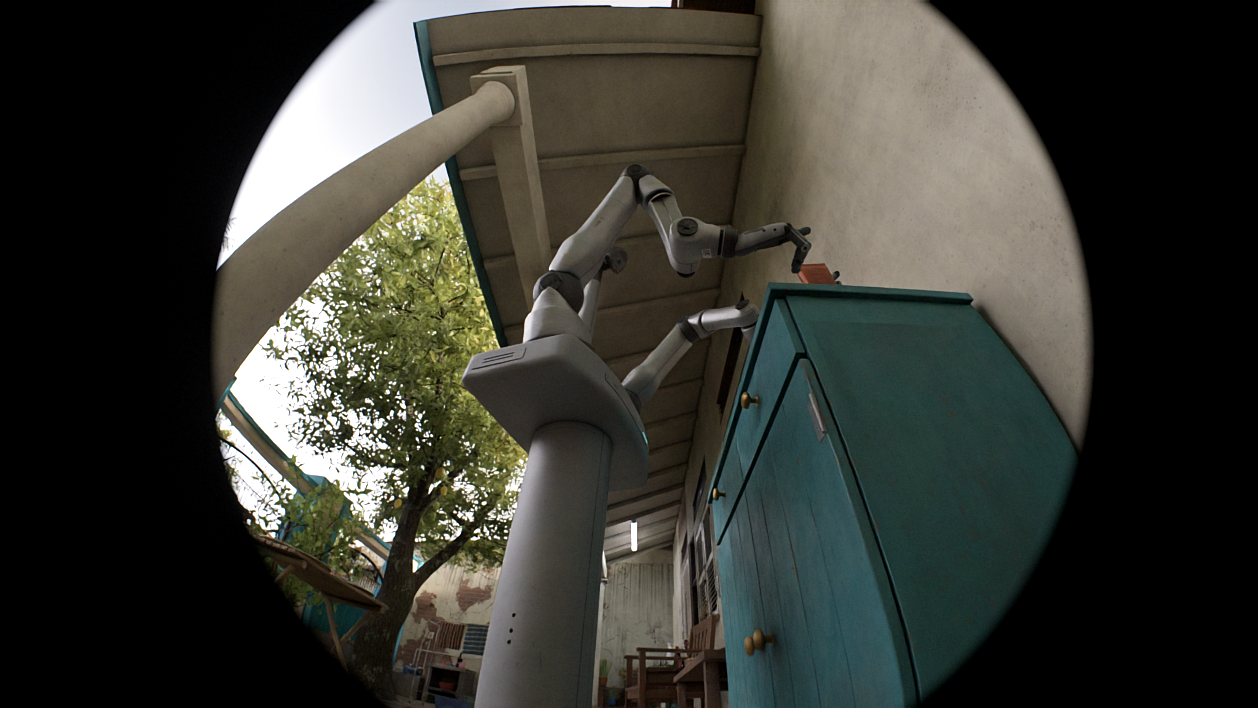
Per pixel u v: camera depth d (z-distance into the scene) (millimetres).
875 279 1058
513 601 531
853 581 379
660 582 7543
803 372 544
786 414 606
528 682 452
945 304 672
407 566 4487
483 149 2105
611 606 7185
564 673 475
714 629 2510
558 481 667
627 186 924
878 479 418
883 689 294
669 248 850
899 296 670
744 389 849
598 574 616
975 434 462
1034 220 543
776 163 1925
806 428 528
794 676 497
